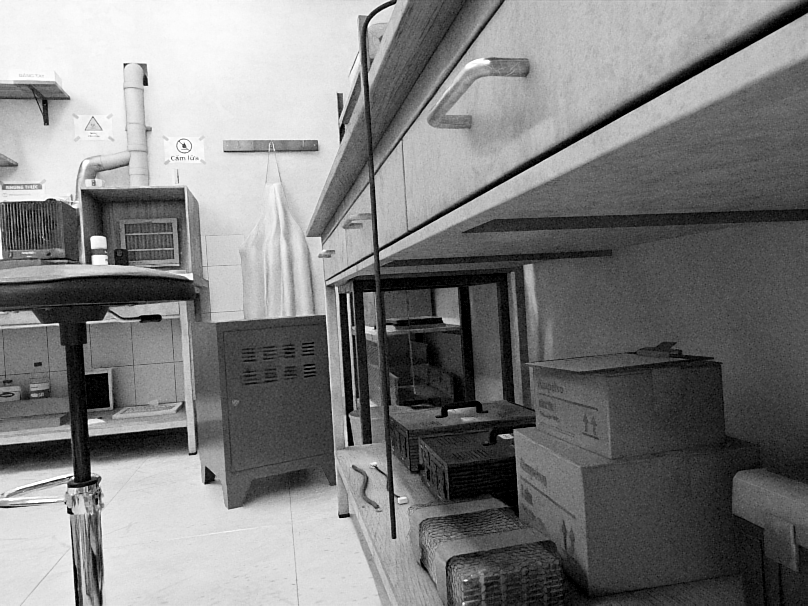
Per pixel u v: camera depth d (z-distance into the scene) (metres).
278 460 1.967
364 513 1.199
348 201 1.111
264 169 3.286
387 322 2.778
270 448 1.954
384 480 1.413
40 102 3.051
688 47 0.210
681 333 1.228
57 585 1.414
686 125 0.230
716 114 0.218
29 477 2.434
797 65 0.173
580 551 0.830
